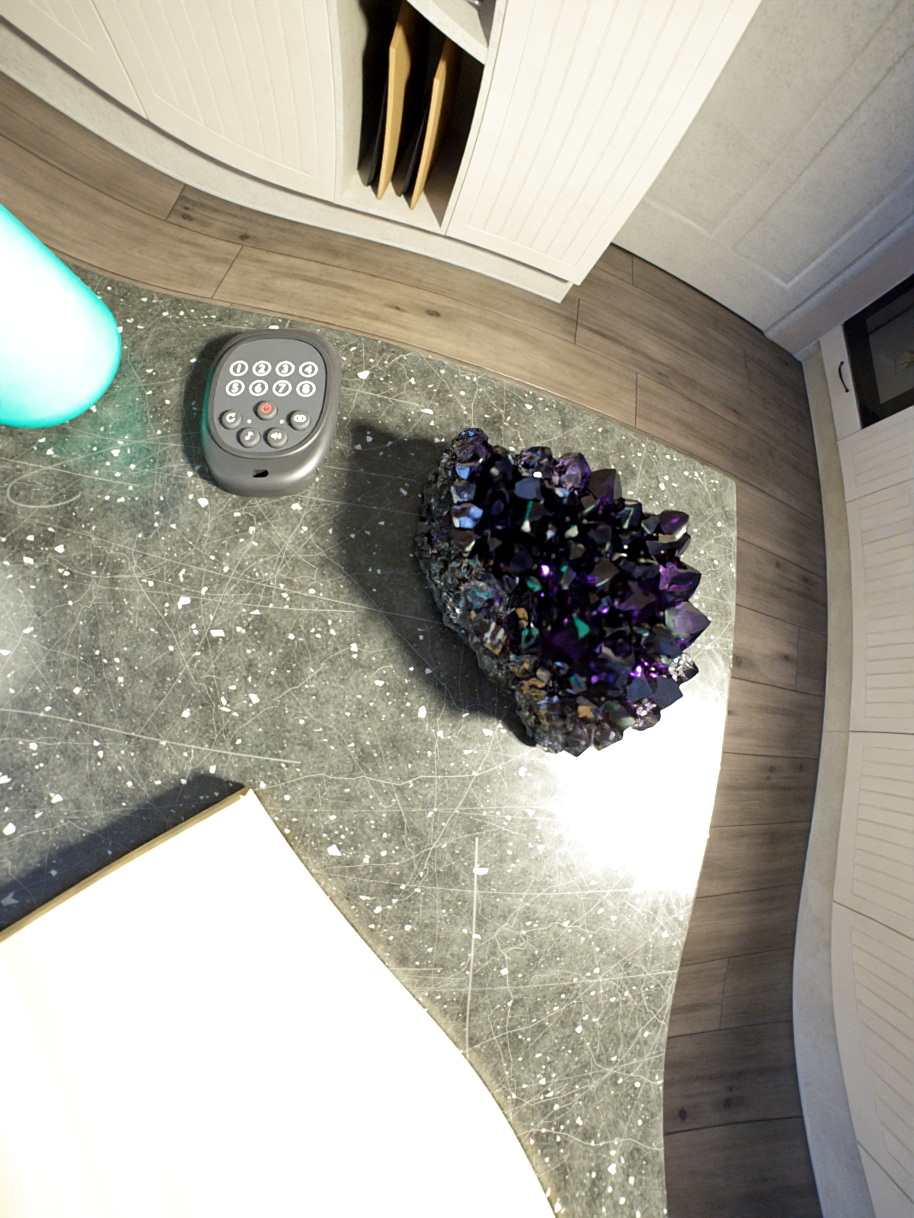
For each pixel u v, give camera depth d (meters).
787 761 1.436
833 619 1.595
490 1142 0.149
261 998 0.135
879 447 1.426
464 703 0.198
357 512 0.198
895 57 1.049
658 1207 0.183
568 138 0.850
